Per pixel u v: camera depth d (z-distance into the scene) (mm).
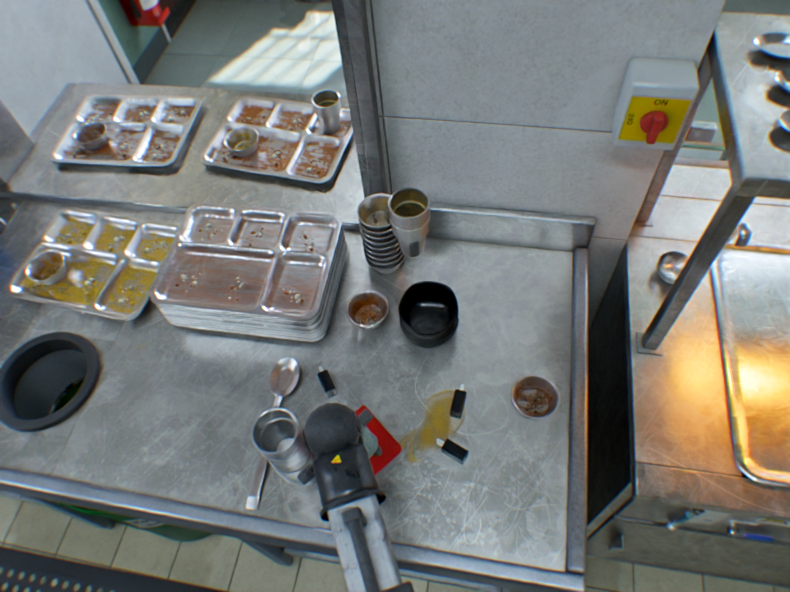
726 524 1124
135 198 1463
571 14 878
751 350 1121
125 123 1594
